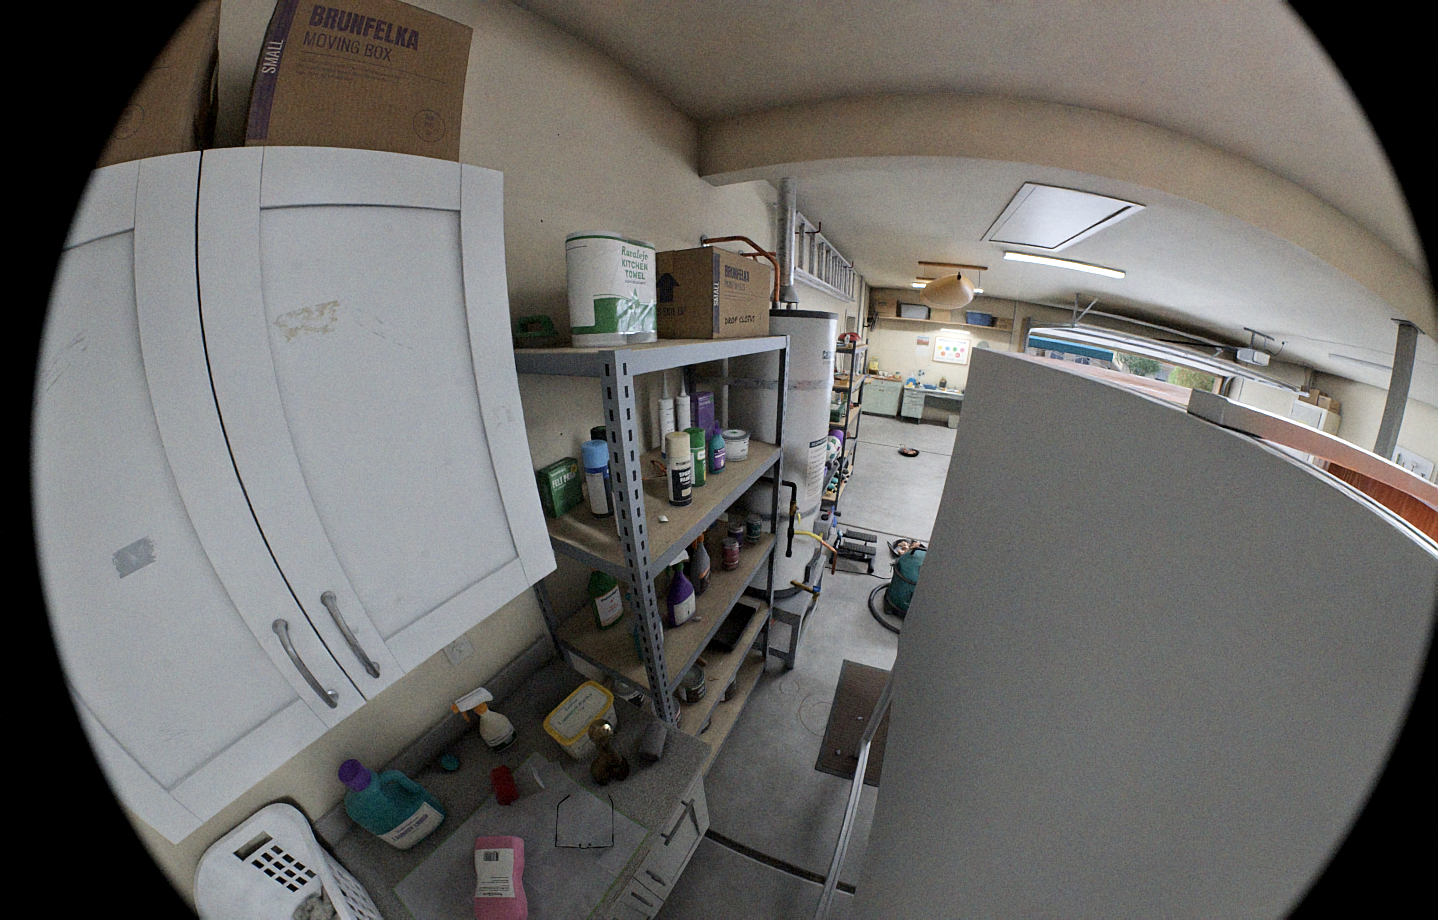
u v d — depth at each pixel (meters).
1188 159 0.525
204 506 0.156
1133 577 0.165
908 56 0.697
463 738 0.715
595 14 0.549
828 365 1.533
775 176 1.288
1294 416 2.366
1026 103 0.736
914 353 7.244
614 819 0.606
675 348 0.681
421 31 0.217
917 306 6.597
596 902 0.428
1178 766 0.077
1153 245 1.471
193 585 0.139
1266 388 3.102
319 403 0.276
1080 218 1.542
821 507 3.729
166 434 0.113
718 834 1.127
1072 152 0.737
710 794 1.292
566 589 1.090
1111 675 0.158
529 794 0.623
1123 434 0.202
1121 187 0.731
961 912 0.169
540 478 0.852
